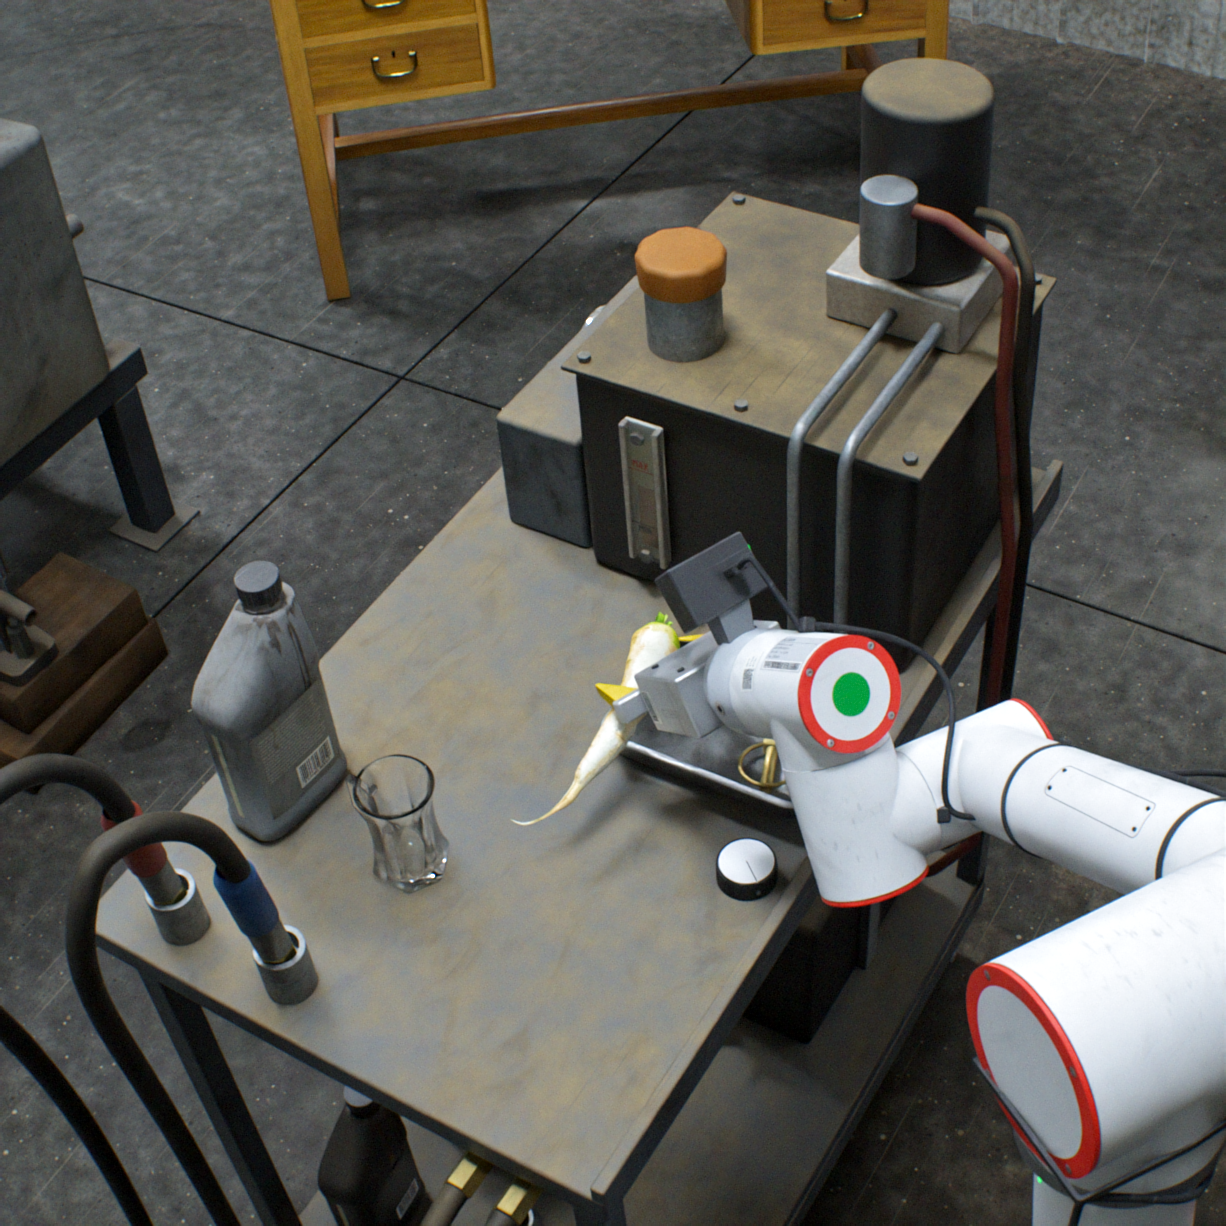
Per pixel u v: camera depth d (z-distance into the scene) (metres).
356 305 3.546
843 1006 2.088
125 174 4.014
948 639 1.597
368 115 4.122
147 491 3.015
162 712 2.775
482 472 3.144
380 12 3.142
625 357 1.555
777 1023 2.048
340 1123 1.785
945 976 2.340
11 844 2.597
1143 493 3.000
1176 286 3.434
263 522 3.087
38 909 2.507
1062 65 4.114
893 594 1.528
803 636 1.221
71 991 2.401
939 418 1.469
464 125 3.791
